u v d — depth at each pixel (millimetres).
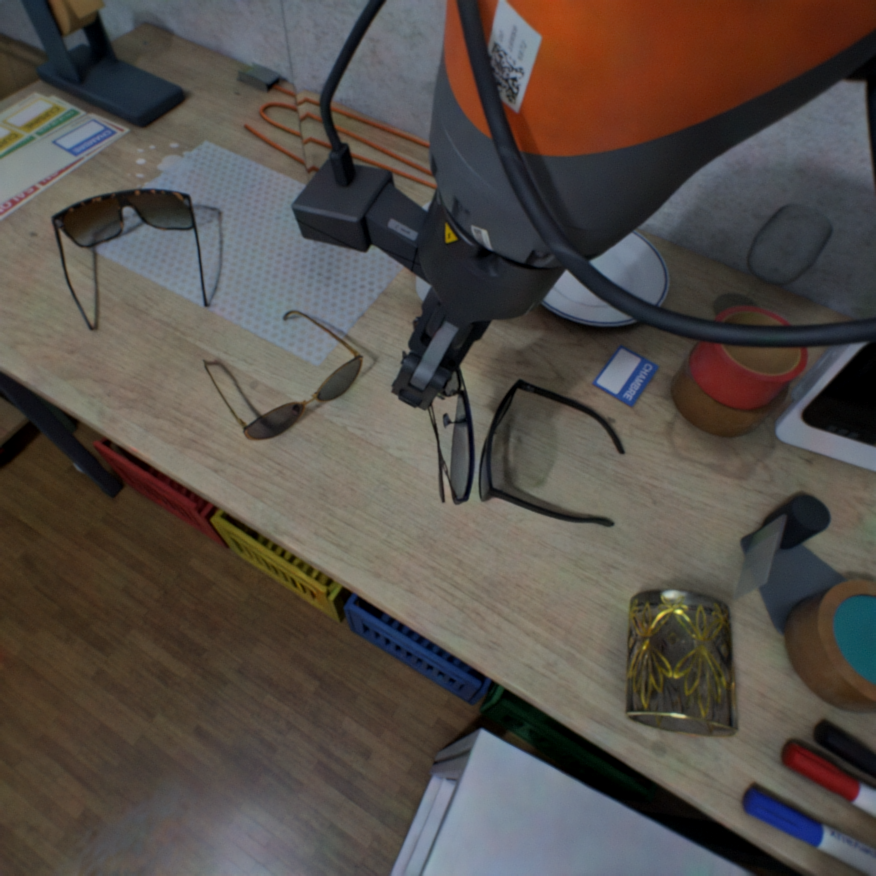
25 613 1229
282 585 1291
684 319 142
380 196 307
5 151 780
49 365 617
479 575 531
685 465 602
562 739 972
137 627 1229
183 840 1052
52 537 1314
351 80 857
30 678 1168
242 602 1267
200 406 603
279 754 1128
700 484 592
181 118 843
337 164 298
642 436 617
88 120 824
